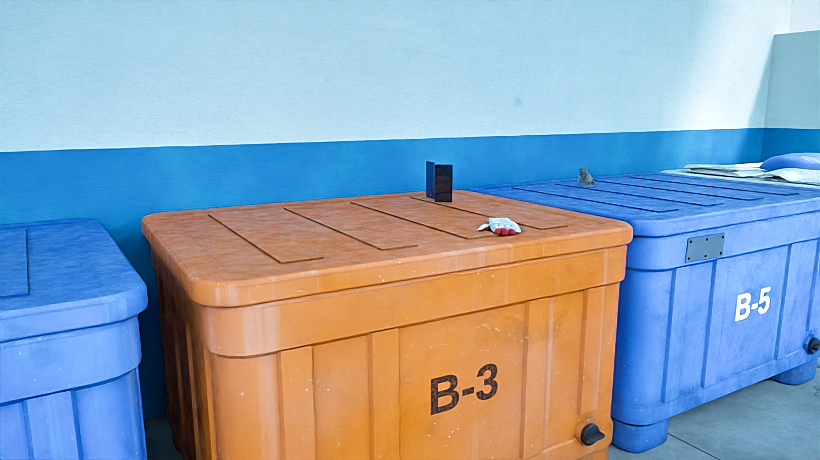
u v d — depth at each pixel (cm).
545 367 200.2
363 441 170.5
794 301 283.1
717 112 446.5
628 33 385.2
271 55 272.1
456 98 326.8
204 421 168.7
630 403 239.6
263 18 267.6
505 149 350.2
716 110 445.4
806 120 453.2
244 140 272.5
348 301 158.5
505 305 186.9
